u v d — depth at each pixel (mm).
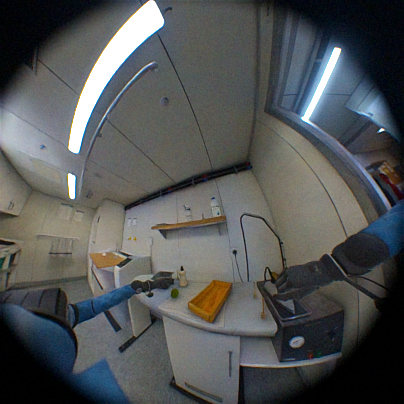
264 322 117
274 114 237
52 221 682
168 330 220
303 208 263
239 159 846
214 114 424
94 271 642
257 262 534
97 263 530
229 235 730
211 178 965
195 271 732
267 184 594
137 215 1462
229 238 720
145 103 312
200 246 810
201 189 1035
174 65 153
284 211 430
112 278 622
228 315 205
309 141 142
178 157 799
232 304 265
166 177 1082
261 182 690
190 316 229
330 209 120
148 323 482
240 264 593
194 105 368
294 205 329
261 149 512
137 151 643
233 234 717
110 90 176
